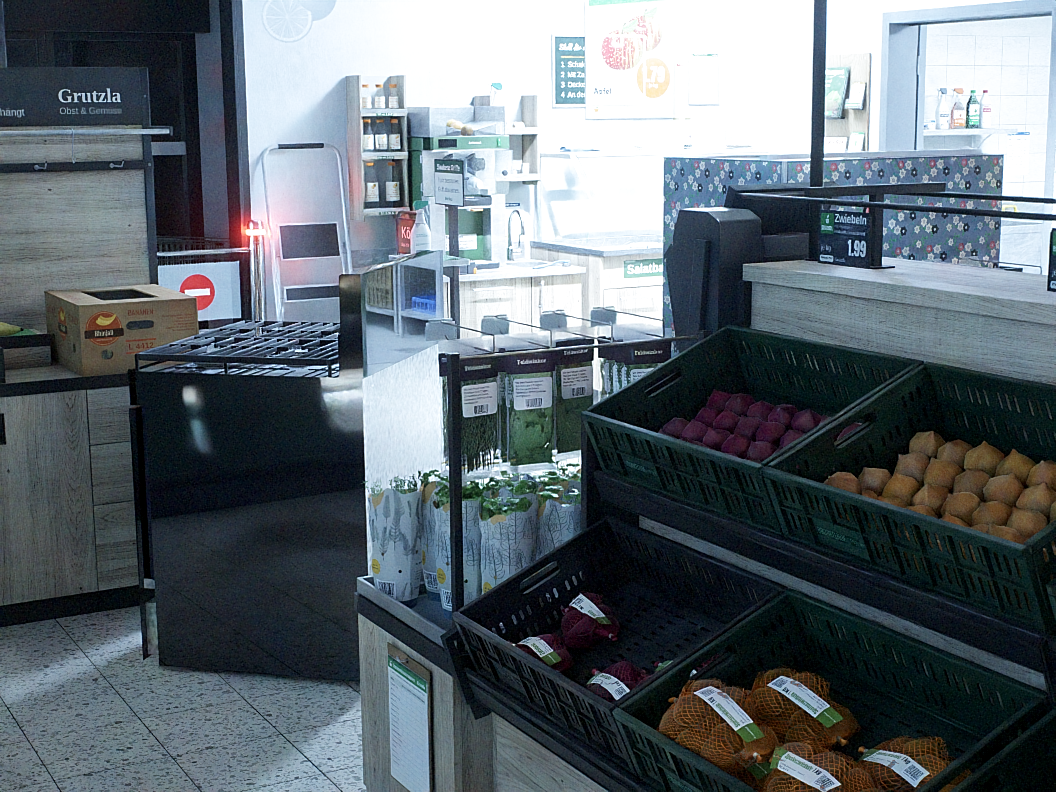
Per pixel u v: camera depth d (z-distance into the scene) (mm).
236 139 8530
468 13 9056
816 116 3448
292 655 4676
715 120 9971
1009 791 2235
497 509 3424
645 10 9599
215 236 10393
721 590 3035
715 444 3180
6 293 5592
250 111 8532
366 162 8877
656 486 3149
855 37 8971
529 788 3202
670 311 5155
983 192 4968
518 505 3416
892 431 2866
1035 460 2755
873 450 2851
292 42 8586
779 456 2774
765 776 2560
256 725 4374
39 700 4577
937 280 3090
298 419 4541
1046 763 2264
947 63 10806
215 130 10288
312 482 4564
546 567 3328
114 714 4465
